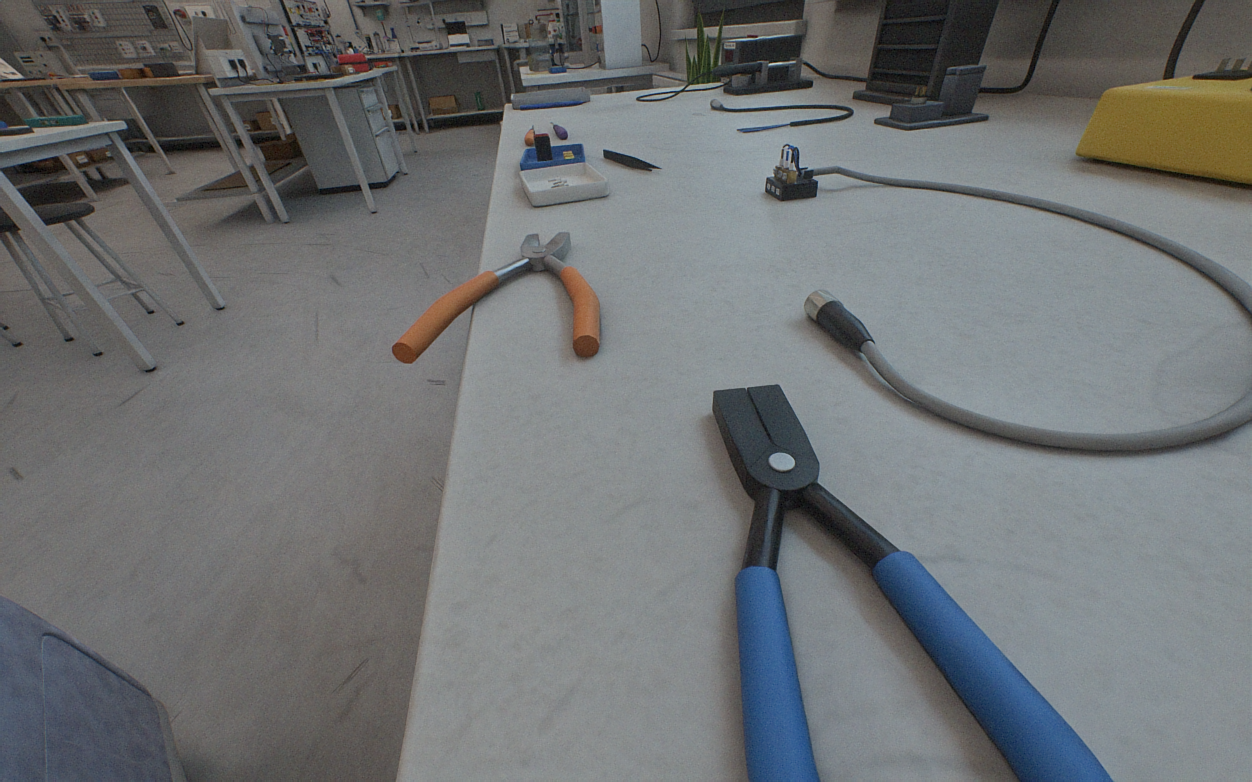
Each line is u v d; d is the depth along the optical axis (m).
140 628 1.031
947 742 0.098
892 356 0.208
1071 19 0.675
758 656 0.103
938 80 0.679
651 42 2.714
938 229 0.320
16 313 2.464
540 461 0.172
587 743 0.102
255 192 3.421
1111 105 0.388
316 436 1.505
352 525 1.208
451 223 3.225
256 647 0.975
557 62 2.802
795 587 0.127
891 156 0.487
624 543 0.142
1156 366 0.189
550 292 0.285
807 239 0.323
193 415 1.646
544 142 0.547
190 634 1.009
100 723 0.596
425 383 1.699
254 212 3.846
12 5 6.020
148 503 1.325
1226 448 0.154
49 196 4.765
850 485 0.153
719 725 0.103
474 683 0.114
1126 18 0.618
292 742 0.835
